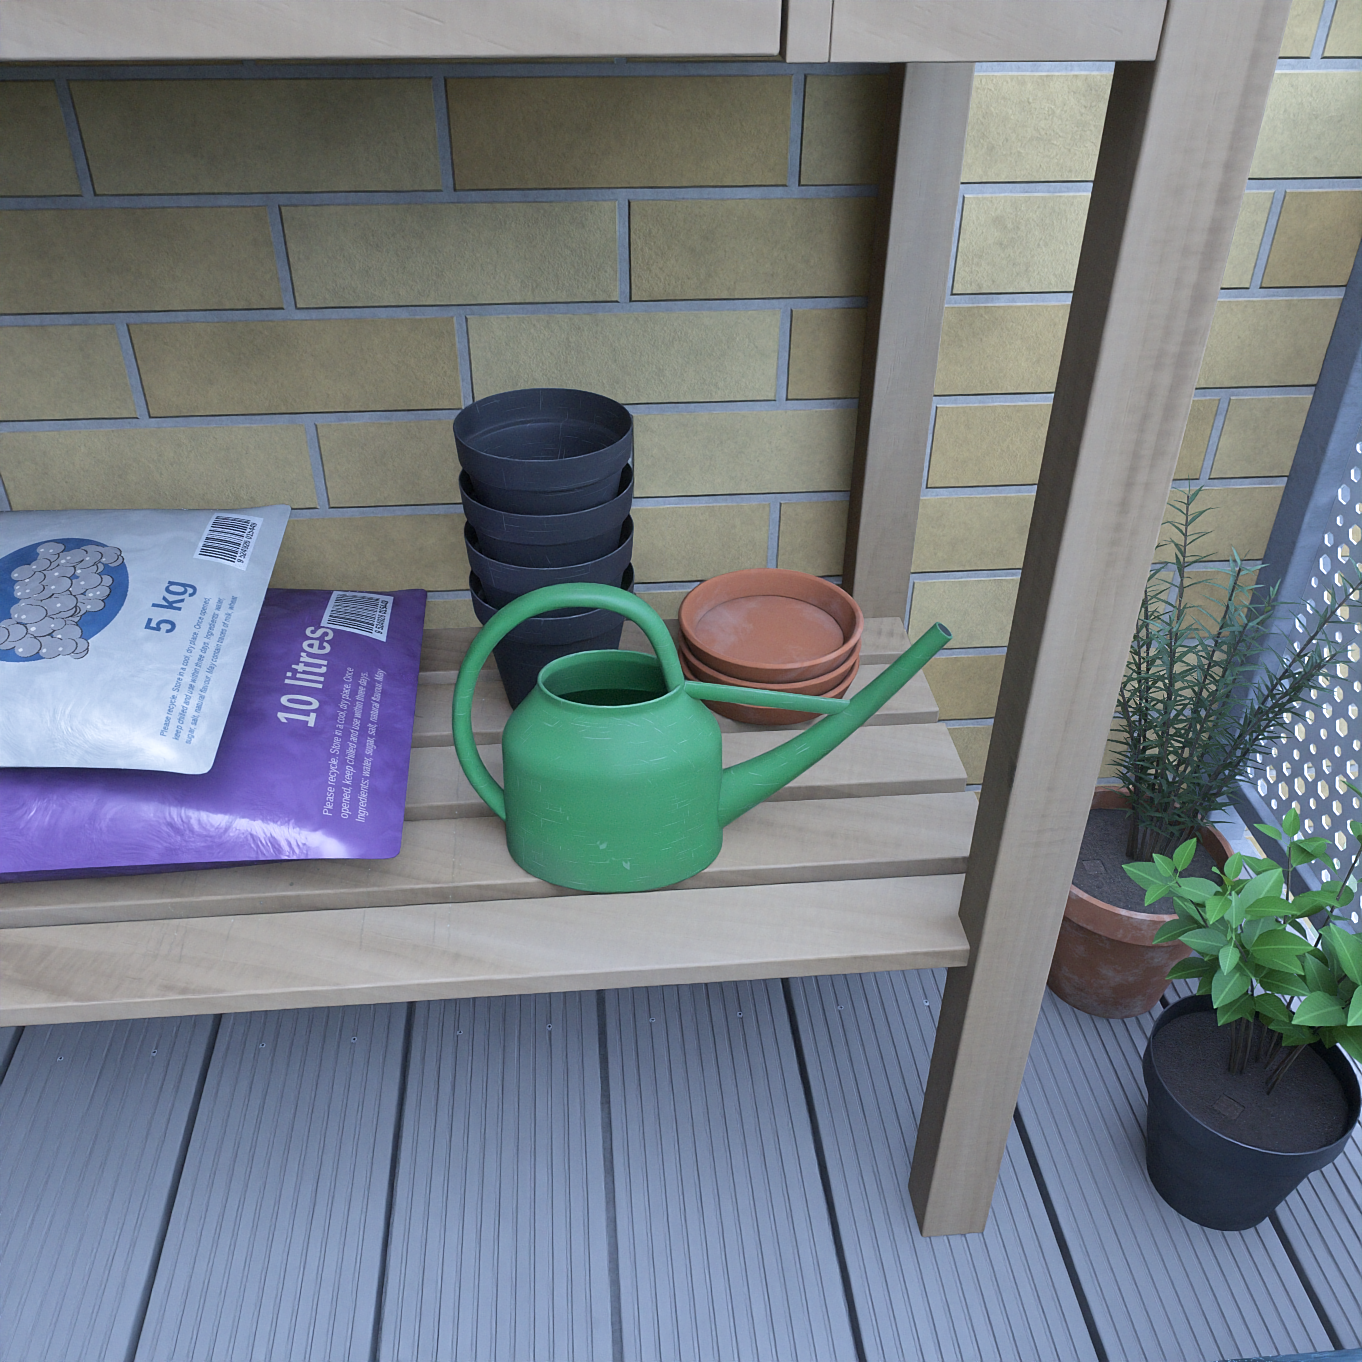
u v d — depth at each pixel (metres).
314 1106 0.946
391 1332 0.810
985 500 1.002
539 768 0.712
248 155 0.811
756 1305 0.827
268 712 0.763
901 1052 0.991
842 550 1.016
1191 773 0.923
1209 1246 0.864
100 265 0.842
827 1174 0.907
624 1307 0.825
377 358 0.894
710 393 0.931
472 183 0.833
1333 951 0.752
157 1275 0.839
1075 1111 0.949
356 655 0.835
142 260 0.842
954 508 1.004
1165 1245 0.863
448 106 0.806
